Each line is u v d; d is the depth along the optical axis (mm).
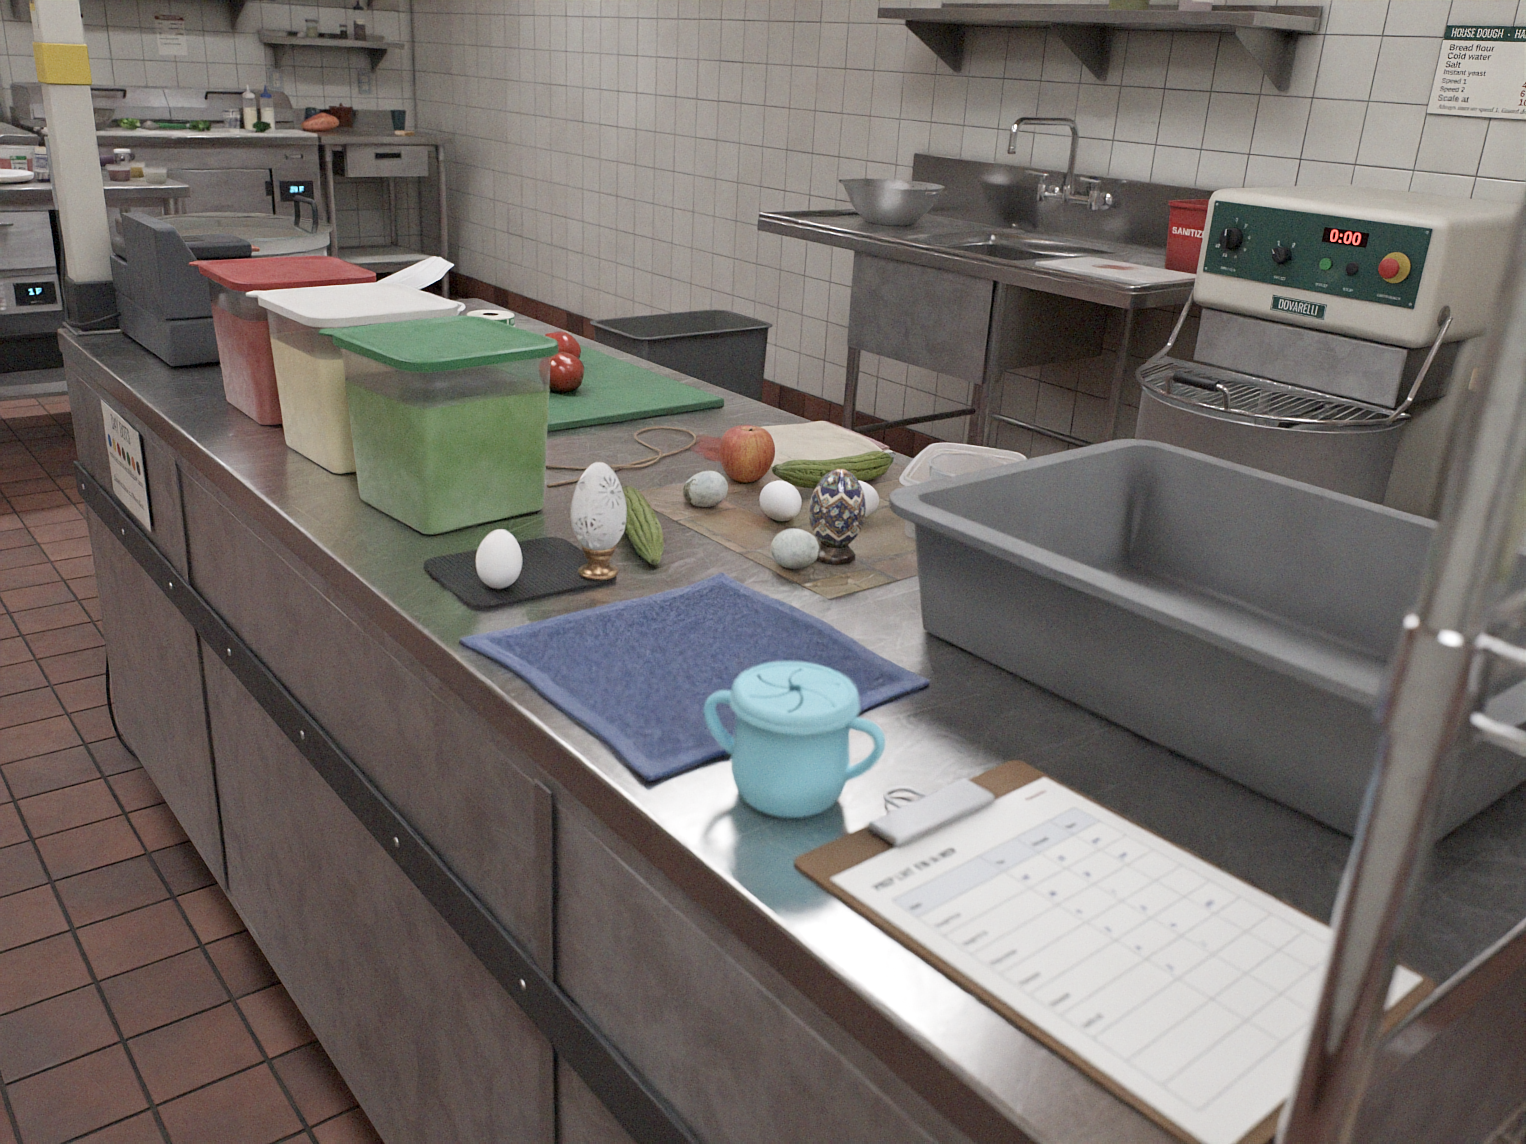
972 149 4353
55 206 2135
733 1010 857
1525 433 399
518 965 1110
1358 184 3365
